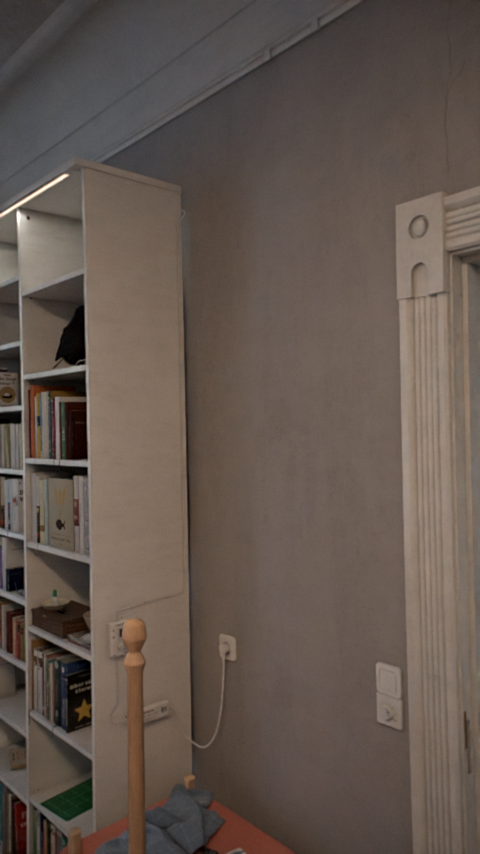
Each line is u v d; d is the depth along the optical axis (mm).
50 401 2457
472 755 1704
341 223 1945
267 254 2177
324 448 2006
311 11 2023
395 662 1828
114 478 2264
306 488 2063
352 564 1933
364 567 1901
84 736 2356
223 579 2368
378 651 1870
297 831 2116
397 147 1800
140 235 2347
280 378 2141
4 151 3609
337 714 1985
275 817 2189
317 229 2015
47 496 2491
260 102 2192
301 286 2067
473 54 1636
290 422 2110
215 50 2358
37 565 2617
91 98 2956
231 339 2317
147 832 2053
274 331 2158
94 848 2021
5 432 2760
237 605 2314
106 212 2259
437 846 1724
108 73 2820
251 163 2228
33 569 2606
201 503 2457
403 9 1783
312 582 2050
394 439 1818
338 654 1978
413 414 1748
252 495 2248
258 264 2210
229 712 2354
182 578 2445
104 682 2230
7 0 2518
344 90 1932
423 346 1725
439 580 1701
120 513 2277
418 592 1748
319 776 2043
